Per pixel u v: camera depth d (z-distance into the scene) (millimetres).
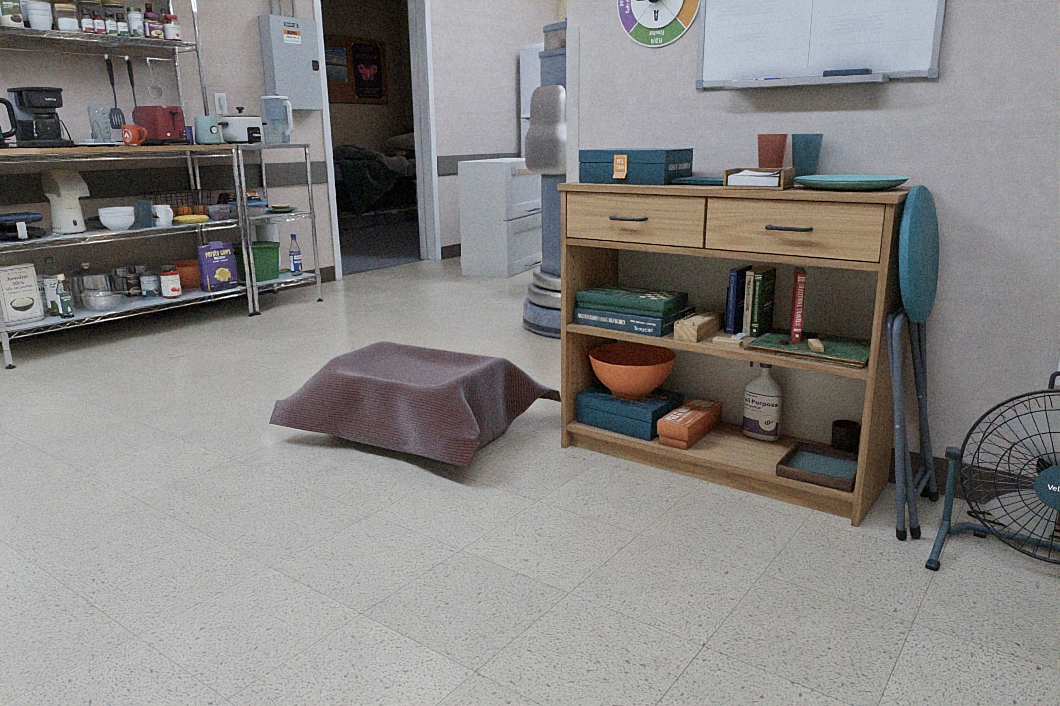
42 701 1338
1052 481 1562
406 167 8298
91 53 3781
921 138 1902
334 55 8678
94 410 2767
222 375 3156
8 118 3541
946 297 1949
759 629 1508
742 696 1330
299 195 4874
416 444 2211
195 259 4377
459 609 1583
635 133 2354
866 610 1564
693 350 2051
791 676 1378
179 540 1867
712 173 2238
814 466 2033
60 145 3341
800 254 1828
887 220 1697
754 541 1832
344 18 8724
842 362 1851
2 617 1574
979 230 1873
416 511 1997
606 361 2427
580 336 2354
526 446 2404
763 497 2051
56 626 1543
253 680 1383
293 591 1652
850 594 1619
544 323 3671
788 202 1817
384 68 9286
